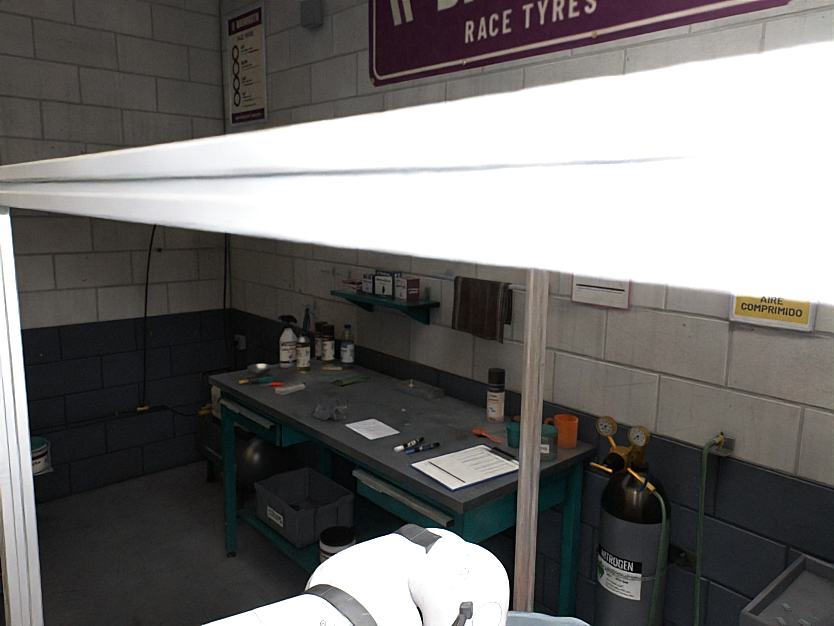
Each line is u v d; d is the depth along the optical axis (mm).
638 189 105
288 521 2888
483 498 1856
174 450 4157
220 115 4059
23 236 3451
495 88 2415
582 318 2228
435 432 2333
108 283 3757
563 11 2155
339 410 2478
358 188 163
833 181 85
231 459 3076
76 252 3629
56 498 3739
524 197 123
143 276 3881
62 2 3431
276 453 3569
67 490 3768
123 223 3767
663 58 1929
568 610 2305
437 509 1948
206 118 4007
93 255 3684
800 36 1663
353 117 3083
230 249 4203
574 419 2240
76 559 3132
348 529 2791
